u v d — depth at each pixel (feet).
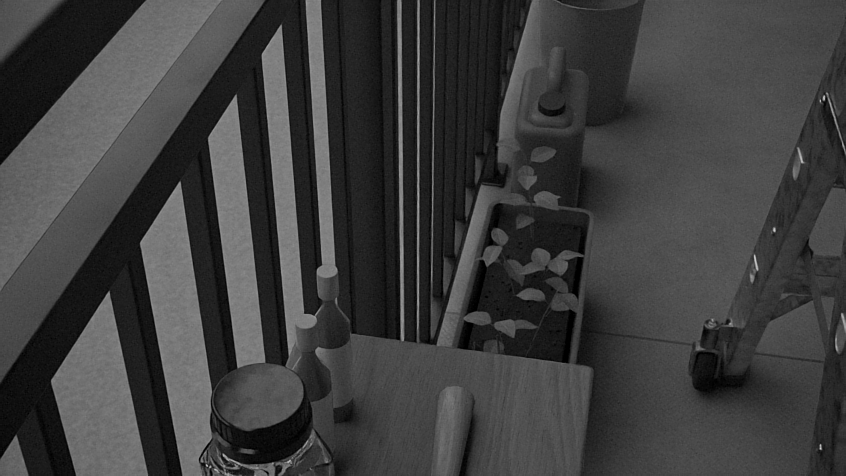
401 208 10.343
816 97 4.410
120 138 2.007
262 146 2.613
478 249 6.084
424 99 4.874
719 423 5.812
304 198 3.116
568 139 6.732
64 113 11.614
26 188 10.566
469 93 6.408
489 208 6.377
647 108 8.250
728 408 5.895
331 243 9.930
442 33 5.057
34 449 1.744
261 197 2.698
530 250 6.185
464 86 5.990
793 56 8.874
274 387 1.657
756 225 7.141
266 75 12.245
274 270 2.832
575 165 6.859
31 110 1.416
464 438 2.308
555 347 5.580
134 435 8.155
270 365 1.693
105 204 1.851
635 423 5.809
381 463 2.323
